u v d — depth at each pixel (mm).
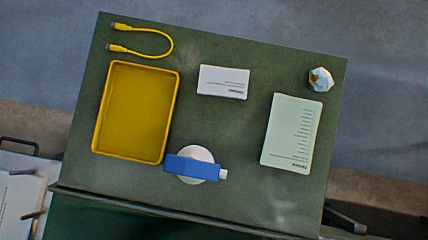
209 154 620
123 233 913
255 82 745
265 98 741
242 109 739
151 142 731
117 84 744
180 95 744
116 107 739
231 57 751
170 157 496
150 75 745
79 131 739
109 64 753
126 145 731
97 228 898
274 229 714
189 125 738
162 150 703
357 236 1017
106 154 704
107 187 727
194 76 748
